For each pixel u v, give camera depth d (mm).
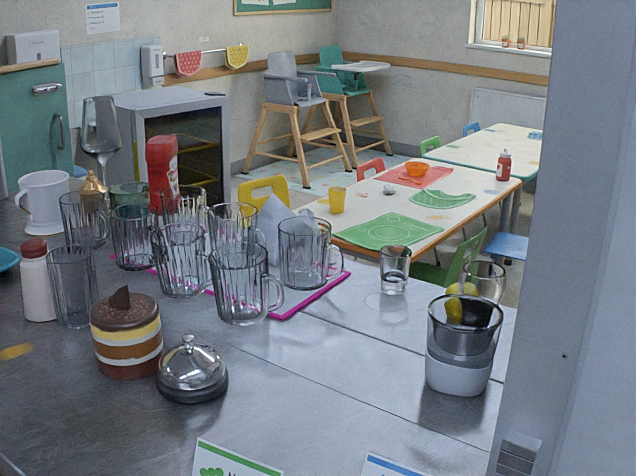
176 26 3839
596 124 435
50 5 3071
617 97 419
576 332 496
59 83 2530
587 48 420
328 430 665
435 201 2646
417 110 5086
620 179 465
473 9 4577
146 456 615
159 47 3653
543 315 509
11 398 686
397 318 890
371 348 817
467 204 2634
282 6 4591
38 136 2514
